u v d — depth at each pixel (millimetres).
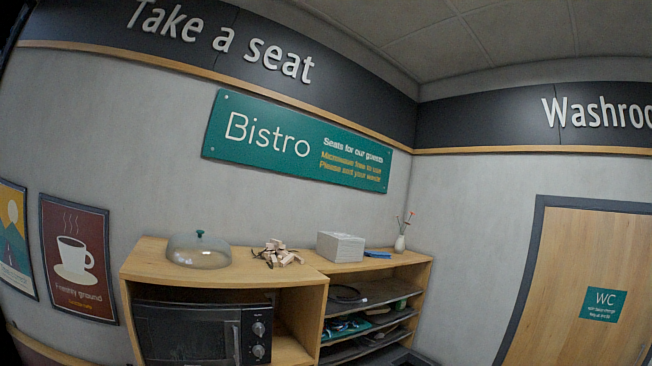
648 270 376
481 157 1267
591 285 639
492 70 1240
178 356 440
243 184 942
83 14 267
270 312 649
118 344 483
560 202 864
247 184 954
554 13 599
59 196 366
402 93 1561
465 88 1397
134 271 387
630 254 495
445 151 1446
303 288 867
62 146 367
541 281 865
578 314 648
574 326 642
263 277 655
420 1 873
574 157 824
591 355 490
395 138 1527
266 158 987
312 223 1178
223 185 884
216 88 825
